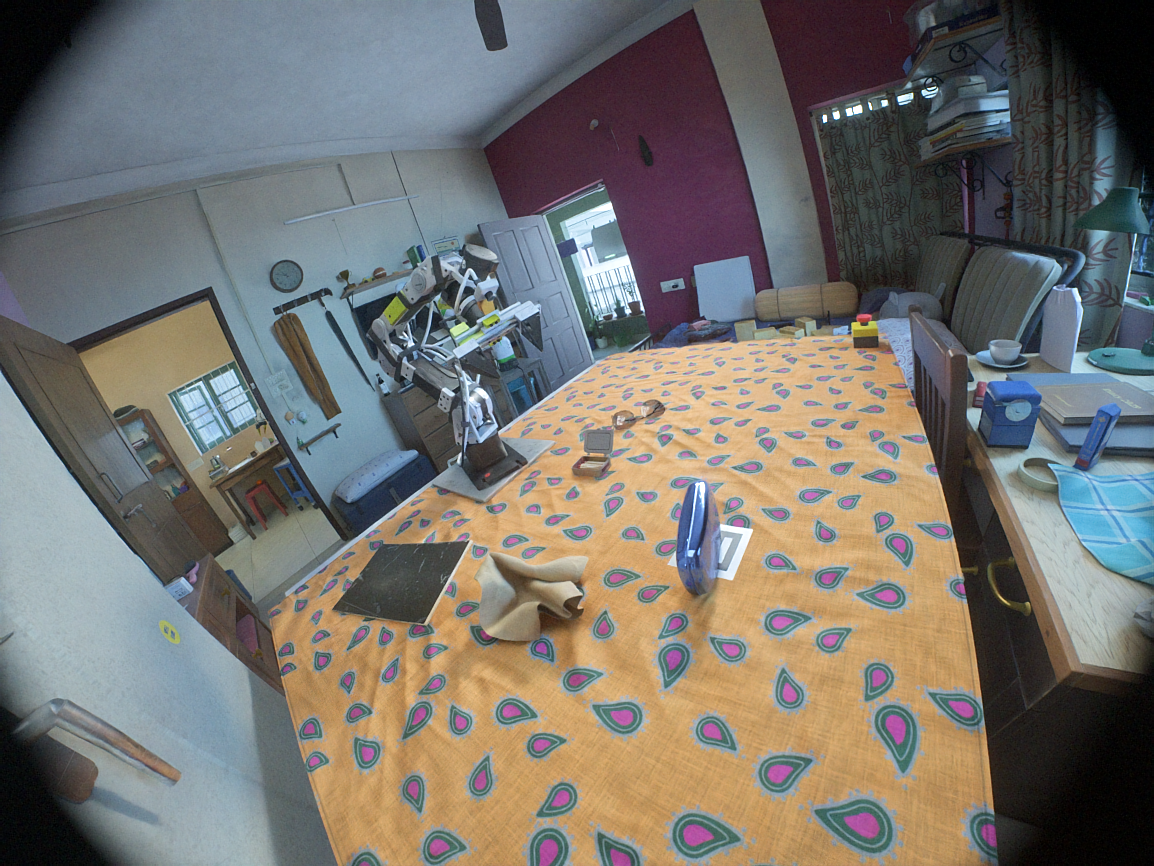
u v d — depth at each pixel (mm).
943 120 938
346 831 203
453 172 2901
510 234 3019
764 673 259
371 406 2536
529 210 3251
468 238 3104
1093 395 345
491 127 2841
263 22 860
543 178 2963
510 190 3239
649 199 2541
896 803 131
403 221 2602
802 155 1698
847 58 1251
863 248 1761
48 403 712
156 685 252
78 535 268
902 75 1140
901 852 109
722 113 1858
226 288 1683
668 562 430
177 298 1465
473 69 1840
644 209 2613
